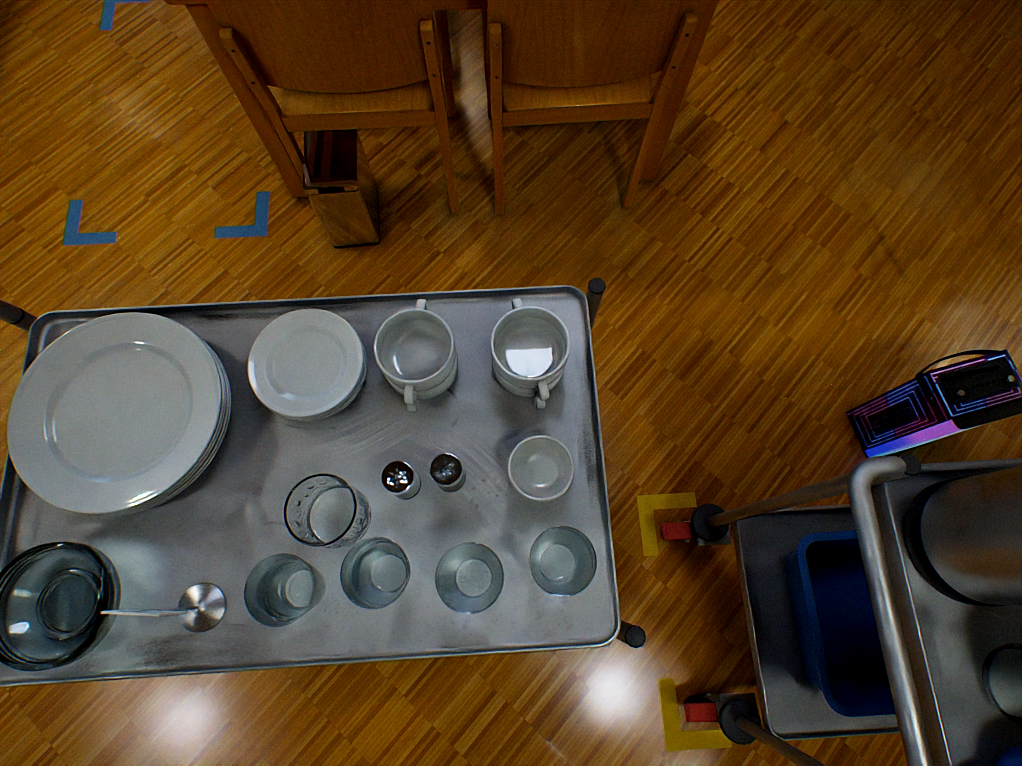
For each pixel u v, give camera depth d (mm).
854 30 2173
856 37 2164
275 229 1924
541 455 831
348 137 1676
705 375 1793
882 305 1863
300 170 1691
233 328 901
